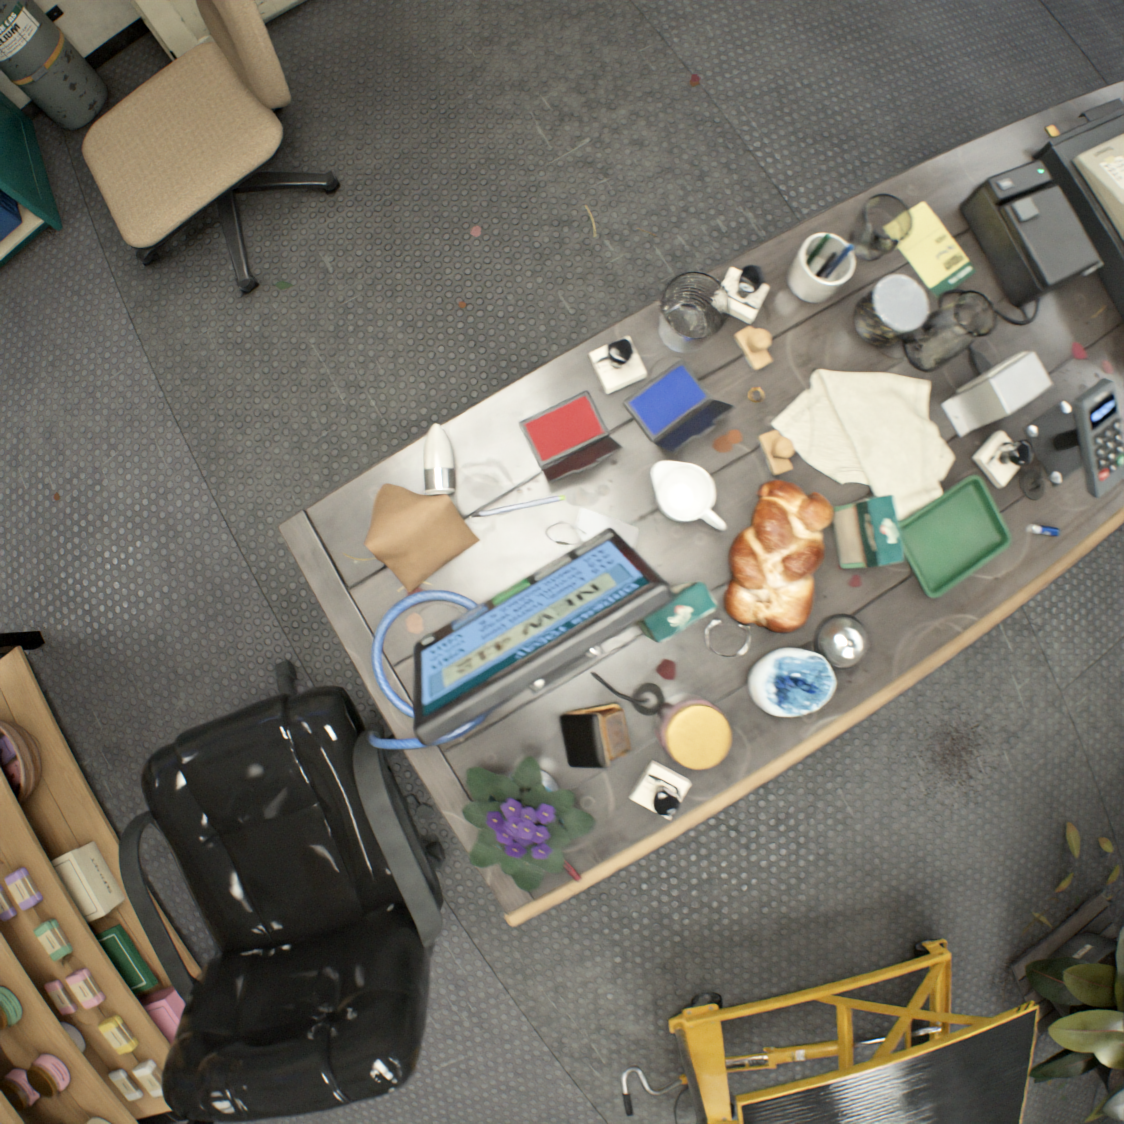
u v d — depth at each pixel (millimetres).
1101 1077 1991
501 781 1191
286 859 1728
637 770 1322
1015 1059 1572
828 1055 2059
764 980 2209
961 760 2232
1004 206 1222
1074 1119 2173
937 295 1352
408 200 2294
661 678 1328
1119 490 1340
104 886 1992
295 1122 2185
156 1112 1677
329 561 1335
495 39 2316
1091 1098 2177
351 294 2283
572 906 2219
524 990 2208
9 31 1632
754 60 2314
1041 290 1246
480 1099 2193
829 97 2310
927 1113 1568
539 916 2217
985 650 2246
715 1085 2090
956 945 2211
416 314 2280
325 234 2290
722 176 2297
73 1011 1663
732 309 1324
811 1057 2069
